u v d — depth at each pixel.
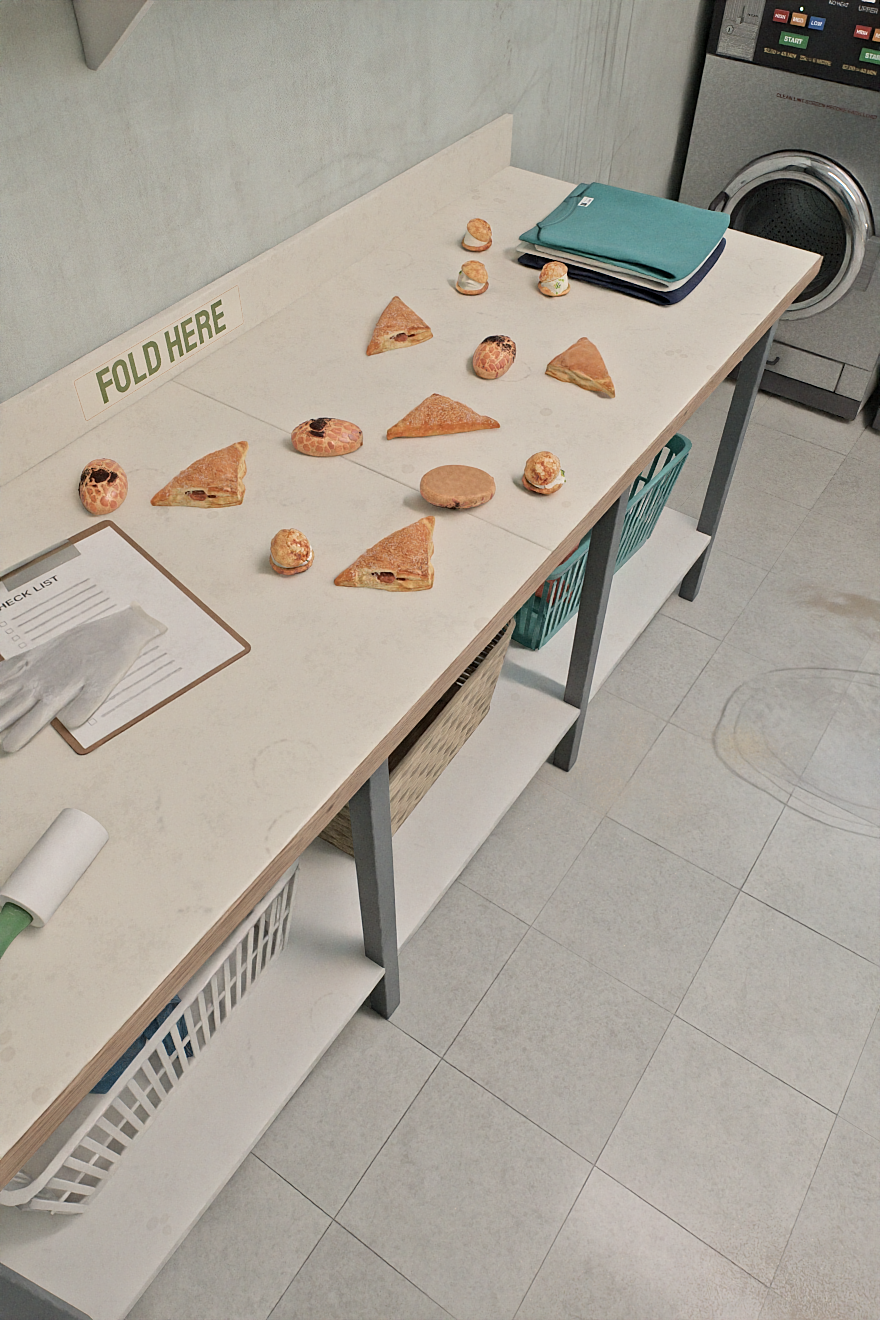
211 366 1.534
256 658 1.130
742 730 2.205
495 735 1.908
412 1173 1.591
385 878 1.397
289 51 1.444
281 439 1.410
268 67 1.424
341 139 1.620
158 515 1.295
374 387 1.501
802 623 2.430
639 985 1.807
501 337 1.534
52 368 1.337
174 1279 1.489
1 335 1.250
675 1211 1.560
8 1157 0.778
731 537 2.641
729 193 2.696
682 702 2.257
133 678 1.101
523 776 1.845
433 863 1.719
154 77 1.272
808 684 2.298
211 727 1.062
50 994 0.864
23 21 1.100
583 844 2.003
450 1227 1.541
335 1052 1.718
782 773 2.128
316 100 1.533
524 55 1.960
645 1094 1.678
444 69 1.766
